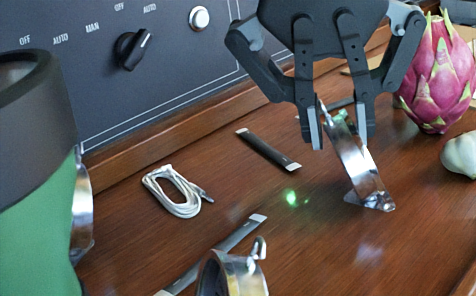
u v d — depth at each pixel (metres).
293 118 0.544
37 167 0.116
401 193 0.386
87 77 0.435
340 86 0.612
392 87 0.318
